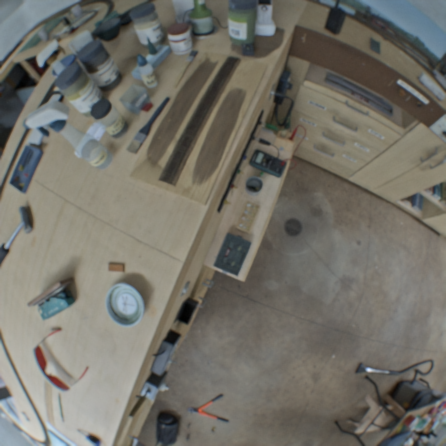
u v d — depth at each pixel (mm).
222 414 1210
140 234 435
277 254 1433
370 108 767
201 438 1156
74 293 416
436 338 1158
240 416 1199
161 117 475
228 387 1261
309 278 1388
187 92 487
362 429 872
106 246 434
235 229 728
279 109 1096
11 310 411
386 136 844
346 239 1423
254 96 488
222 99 476
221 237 725
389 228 1415
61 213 456
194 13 463
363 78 619
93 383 369
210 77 494
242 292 1397
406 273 1333
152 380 509
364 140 965
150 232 435
